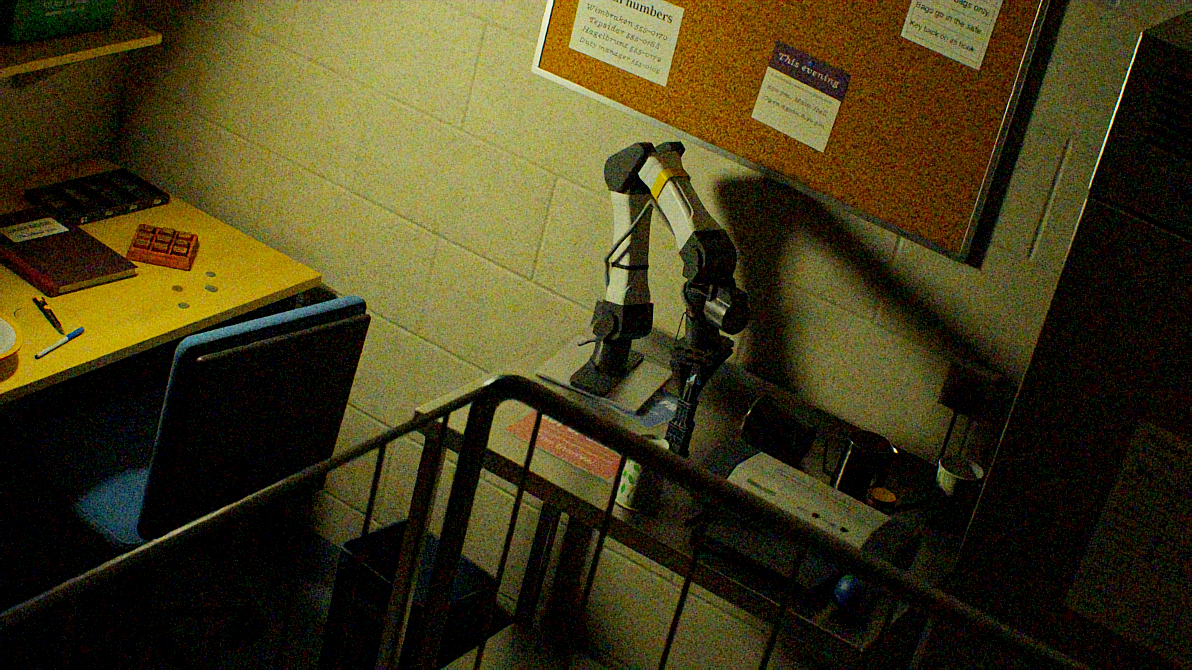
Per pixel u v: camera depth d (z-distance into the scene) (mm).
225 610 1612
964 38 3305
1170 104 2453
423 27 3907
